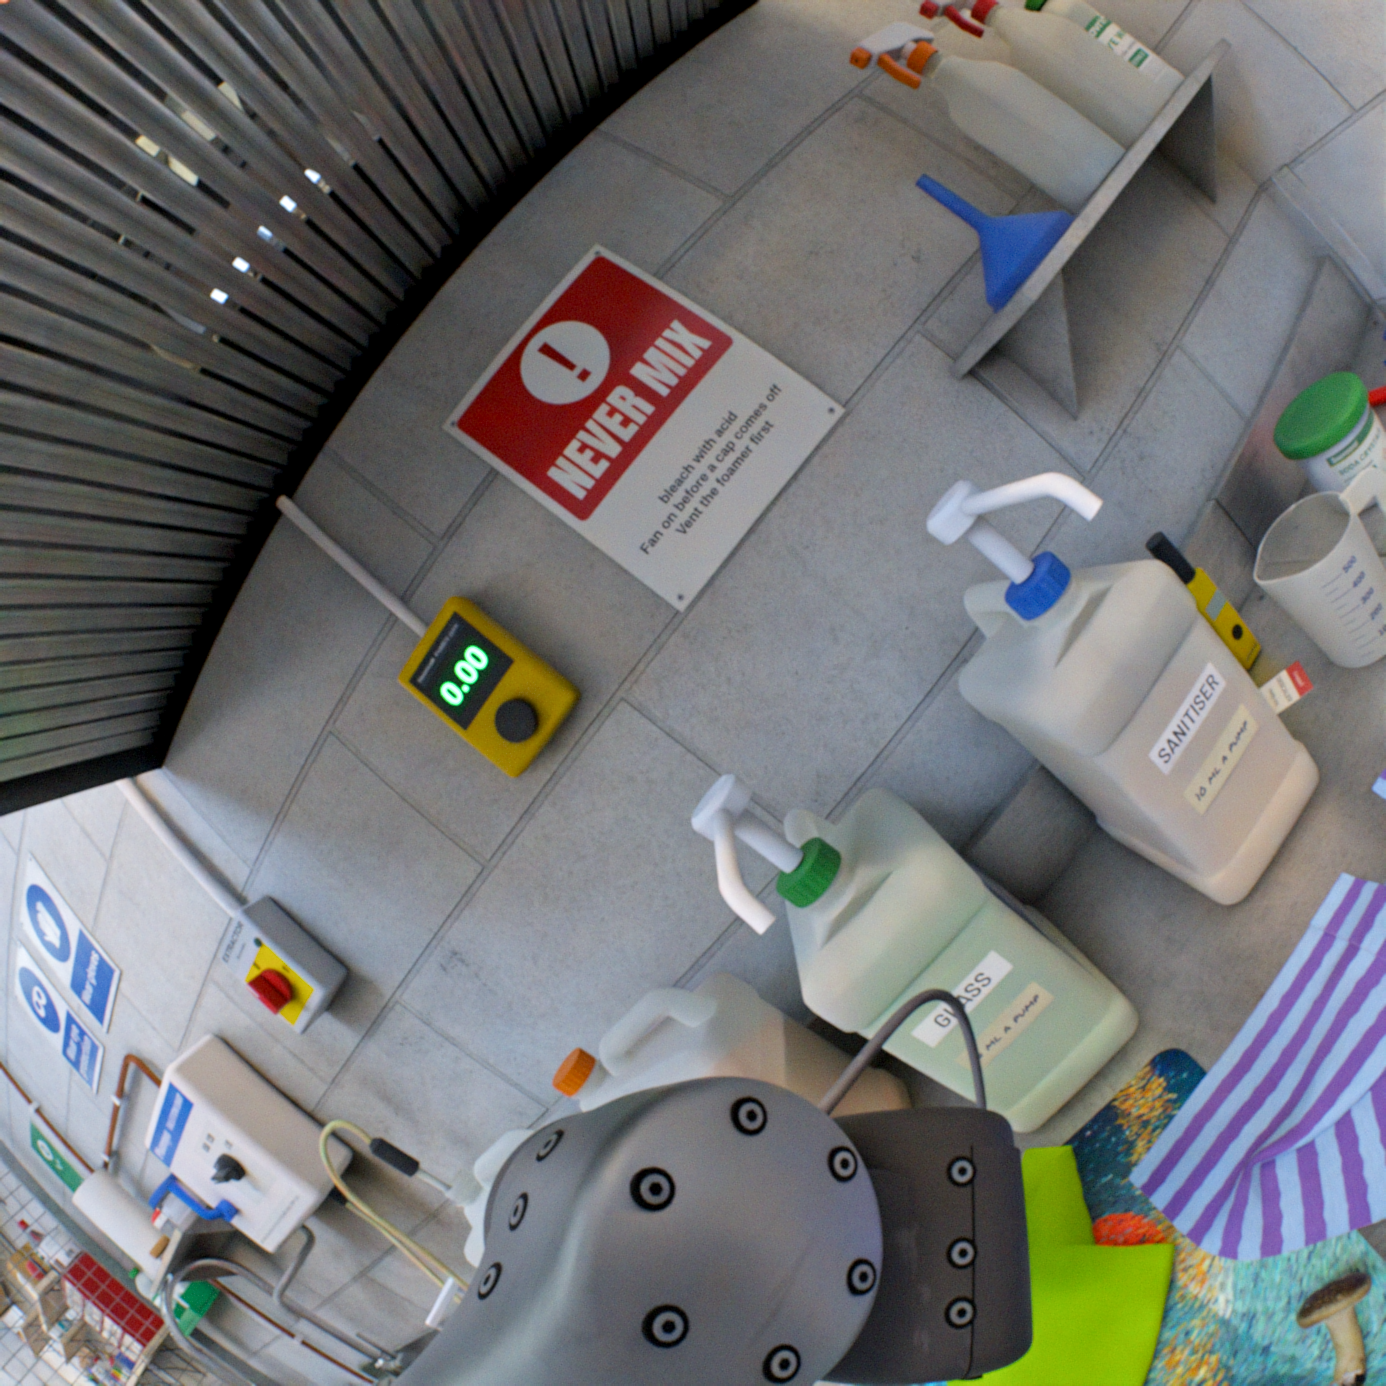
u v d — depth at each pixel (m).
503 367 0.540
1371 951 0.215
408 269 0.532
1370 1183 0.135
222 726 0.595
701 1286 0.072
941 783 0.571
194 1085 0.552
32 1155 0.776
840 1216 0.090
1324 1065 0.200
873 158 0.503
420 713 0.583
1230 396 0.511
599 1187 0.079
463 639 0.534
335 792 0.596
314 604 0.576
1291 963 0.269
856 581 0.554
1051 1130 0.351
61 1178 0.766
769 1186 0.089
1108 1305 0.200
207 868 0.617
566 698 0.537
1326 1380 0.076
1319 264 0.469
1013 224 0.397
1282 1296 0.131
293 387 0.491
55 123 0.137
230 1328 0.795
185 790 0.607
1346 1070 0.185
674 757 0.577
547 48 0.392
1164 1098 0.290
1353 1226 0.126
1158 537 0.460
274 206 0.325
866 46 0.397
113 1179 0.675
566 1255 0.071
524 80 0.500
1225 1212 0.192
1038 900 0.559
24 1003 0.684
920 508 0.544
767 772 0.576
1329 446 0.373
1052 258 0.353
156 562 0.467
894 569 0.551
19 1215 0.867
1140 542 0.537
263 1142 0.561
